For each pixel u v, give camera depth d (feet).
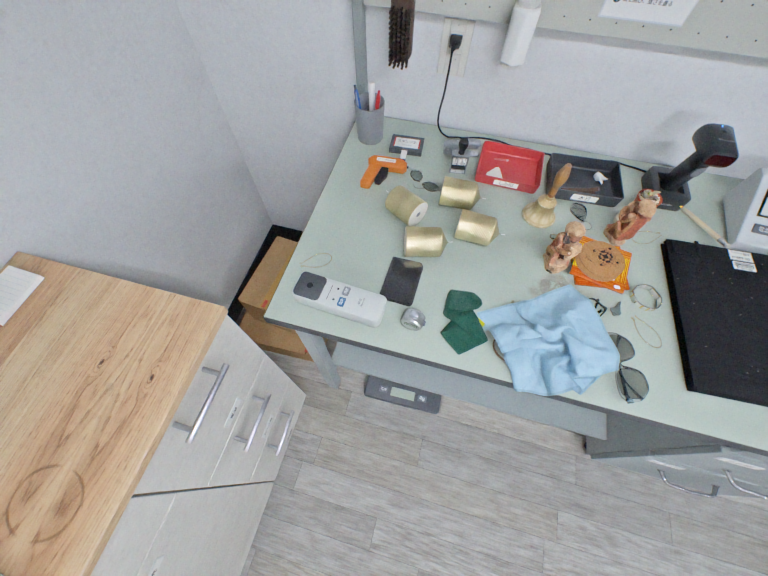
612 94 2.747
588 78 2.696
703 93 2.577
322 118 3.698
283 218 5.577
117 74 2.713
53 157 2.421
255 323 4.995
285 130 3.980
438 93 3.121
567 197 2.868
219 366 2.298
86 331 2.041
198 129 3.680
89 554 1.549
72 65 2.398
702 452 2.758
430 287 2.541
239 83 3.602
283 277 2.591
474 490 4.301
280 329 4.949
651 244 2.698
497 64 2.786
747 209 2.592
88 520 1.608
